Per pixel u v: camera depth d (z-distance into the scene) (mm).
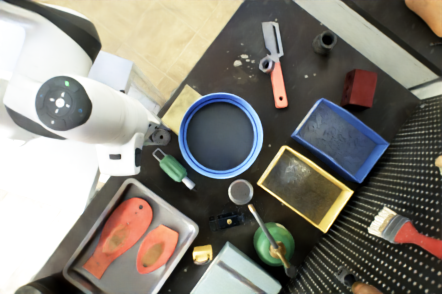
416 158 659
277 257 720
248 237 803
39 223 1636
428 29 821
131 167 584
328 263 690
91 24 533
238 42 814
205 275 747
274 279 743
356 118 738
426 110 754
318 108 788
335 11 900
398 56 885
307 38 817
